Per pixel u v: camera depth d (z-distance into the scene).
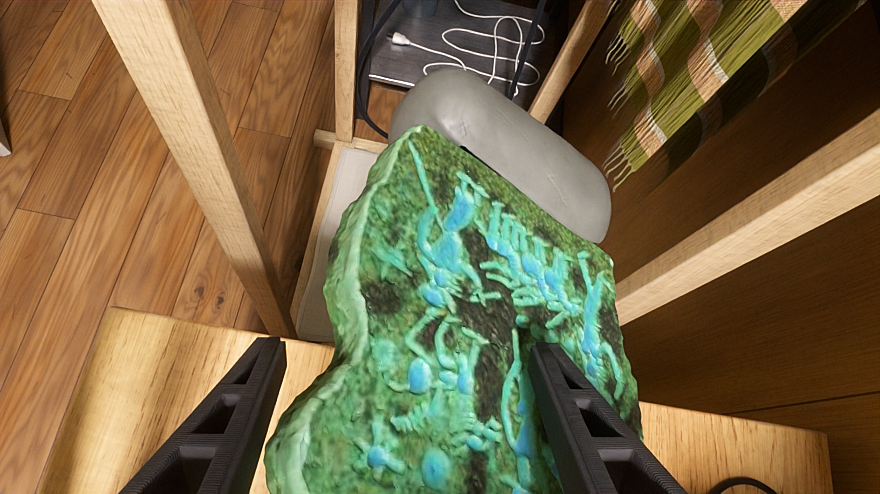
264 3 1.484
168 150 1.269
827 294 0.462
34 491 0.965
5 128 1.221
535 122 0.131
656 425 0.389
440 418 0.089
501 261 0.113
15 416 1.005
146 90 0.319
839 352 0.437
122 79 1.320
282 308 0.778
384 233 0.095
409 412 0.086
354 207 0.100
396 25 1.305
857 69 0.474
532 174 0.126
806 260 0.493
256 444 0.075
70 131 1.245
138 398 0.338
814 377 0.458
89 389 0.335
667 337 0.703
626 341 0.813
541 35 1.373
